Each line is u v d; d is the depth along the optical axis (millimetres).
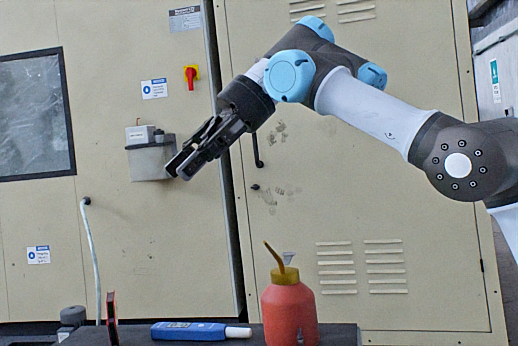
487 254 2247
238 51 2500
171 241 2615
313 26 789
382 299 2361
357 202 2377
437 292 2302
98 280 2408
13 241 2850
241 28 2493
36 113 3549
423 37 2287
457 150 536
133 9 2634
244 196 2511
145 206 2646
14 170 3271
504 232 617
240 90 757
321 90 637
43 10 2766
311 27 787
